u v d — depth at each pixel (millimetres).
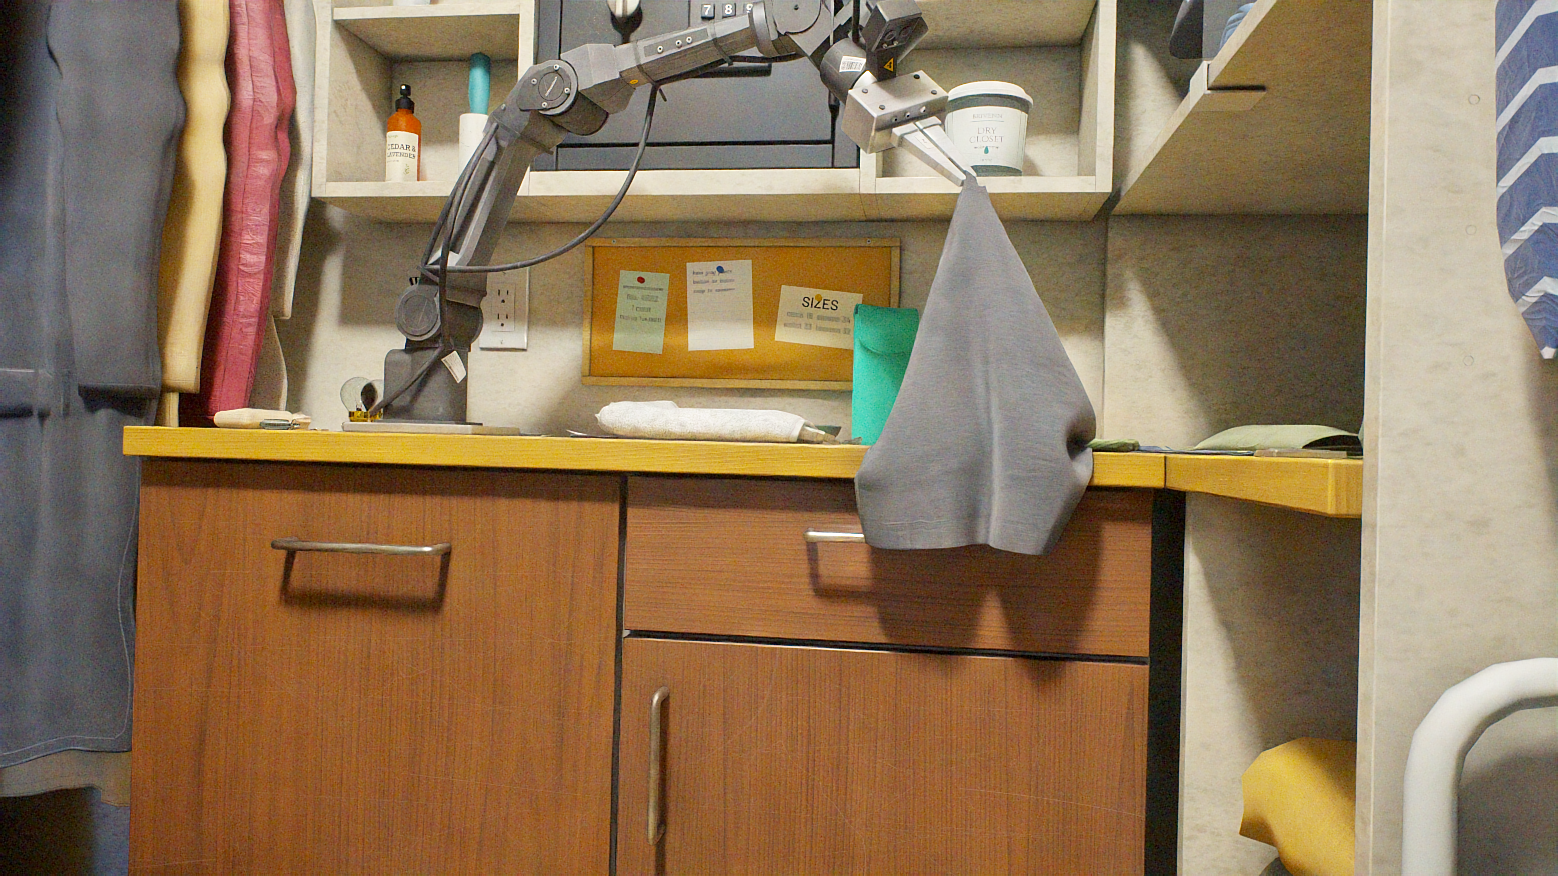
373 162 1417
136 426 1014
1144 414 1287
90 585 1075
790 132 1228
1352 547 840
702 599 956
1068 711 908
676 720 956
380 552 959
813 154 1228
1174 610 1280
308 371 1474
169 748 1025
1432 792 468
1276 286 1268
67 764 1174
